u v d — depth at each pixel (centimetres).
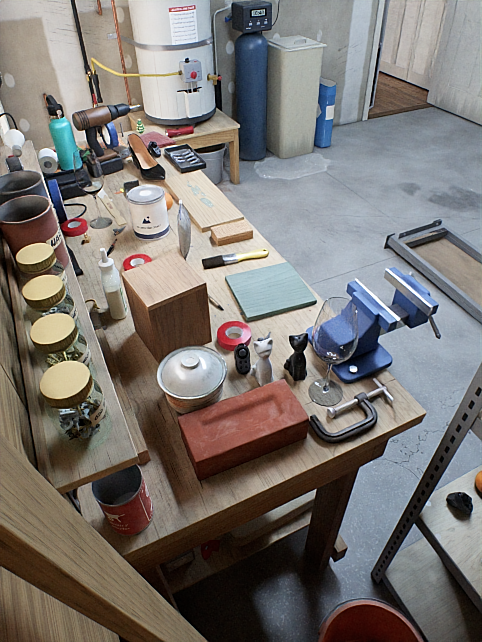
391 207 319.7
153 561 82.9
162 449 83.2
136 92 338.4
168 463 81.2
